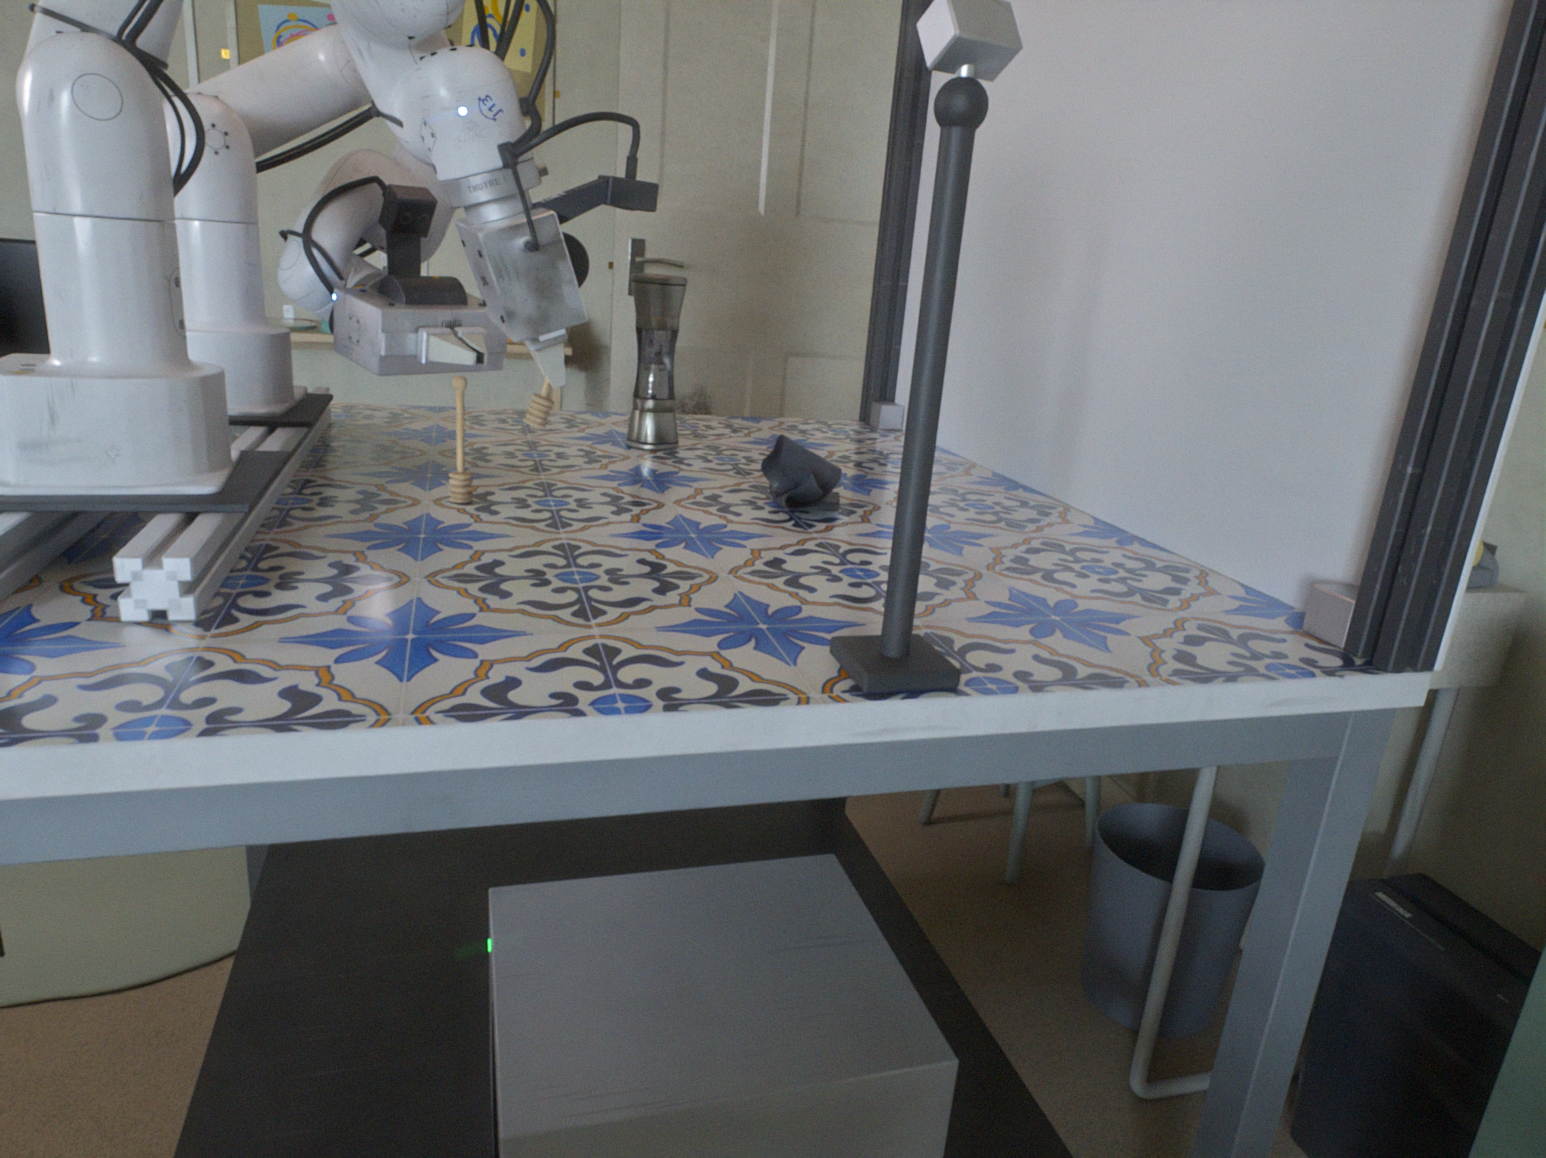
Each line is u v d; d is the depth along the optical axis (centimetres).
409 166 103.4
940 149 51.9
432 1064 105.9
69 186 63.4
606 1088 76.9
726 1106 76.9
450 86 74.3
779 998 87.7
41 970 144.5
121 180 64.5
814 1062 81.0
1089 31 104.6
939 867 189.9
